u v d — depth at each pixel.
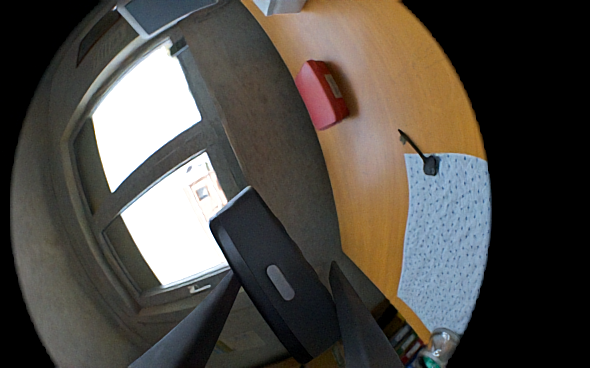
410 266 0.153
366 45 0.084
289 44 0.232
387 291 0.234
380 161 0.186
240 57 0.415
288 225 0.614
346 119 0.227
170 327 0.771
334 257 0.687
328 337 0.069
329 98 0.199
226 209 0.109
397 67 0.064
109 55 0.276
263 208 0.102
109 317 0.675
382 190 0.205
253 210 0.103
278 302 0.084
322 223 0.625
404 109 0.092
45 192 0.322
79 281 0.539
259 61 0.425
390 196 0.187
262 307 0.085
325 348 0.068
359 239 0.341
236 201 0.108
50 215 0.375
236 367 1.006
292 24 0.170
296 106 0.487
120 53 0.302
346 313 0.058
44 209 0.308
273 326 0.080
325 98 0.204
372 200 0.245
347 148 0.268
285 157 0.540
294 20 0.156
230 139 0.481
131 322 0.772
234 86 0.453
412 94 0.067
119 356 0.533
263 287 0.089
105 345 0.476
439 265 0.079
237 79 0.445
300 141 0.526
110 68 0.336
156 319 0.746
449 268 0.055
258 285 0.089
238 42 0.390
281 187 0.569
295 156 0.541
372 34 0.061
